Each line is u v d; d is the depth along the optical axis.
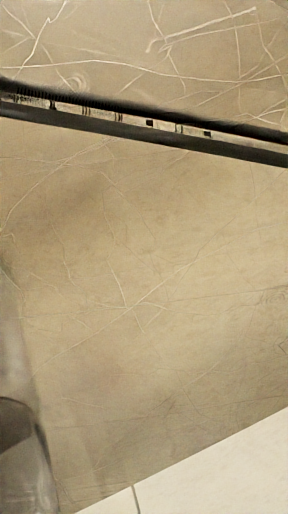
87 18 0.232
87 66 0.241
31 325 0.296
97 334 0.305
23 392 0.316
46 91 0.243
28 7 0.226
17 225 0.270
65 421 0.330
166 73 0.247
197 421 0.346
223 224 0.285
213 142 0.257
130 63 0.243
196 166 0.269
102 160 0.261
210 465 1.641
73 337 0.304
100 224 0.276
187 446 0.355
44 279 0.285
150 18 0.235
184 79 0.249
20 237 0.273
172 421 0.343
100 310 0.298
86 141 0.256
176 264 0.292
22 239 0.273
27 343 0.301
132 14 0.233
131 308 0.301
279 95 0.259
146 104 0.252
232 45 0.245
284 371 0.337
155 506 1.646
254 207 0.283
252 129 0.264
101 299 0.295
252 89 0.256
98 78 0.244
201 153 0.266
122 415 0.335
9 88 0.240
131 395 0.328
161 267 0.292
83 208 0.270
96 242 0.280
